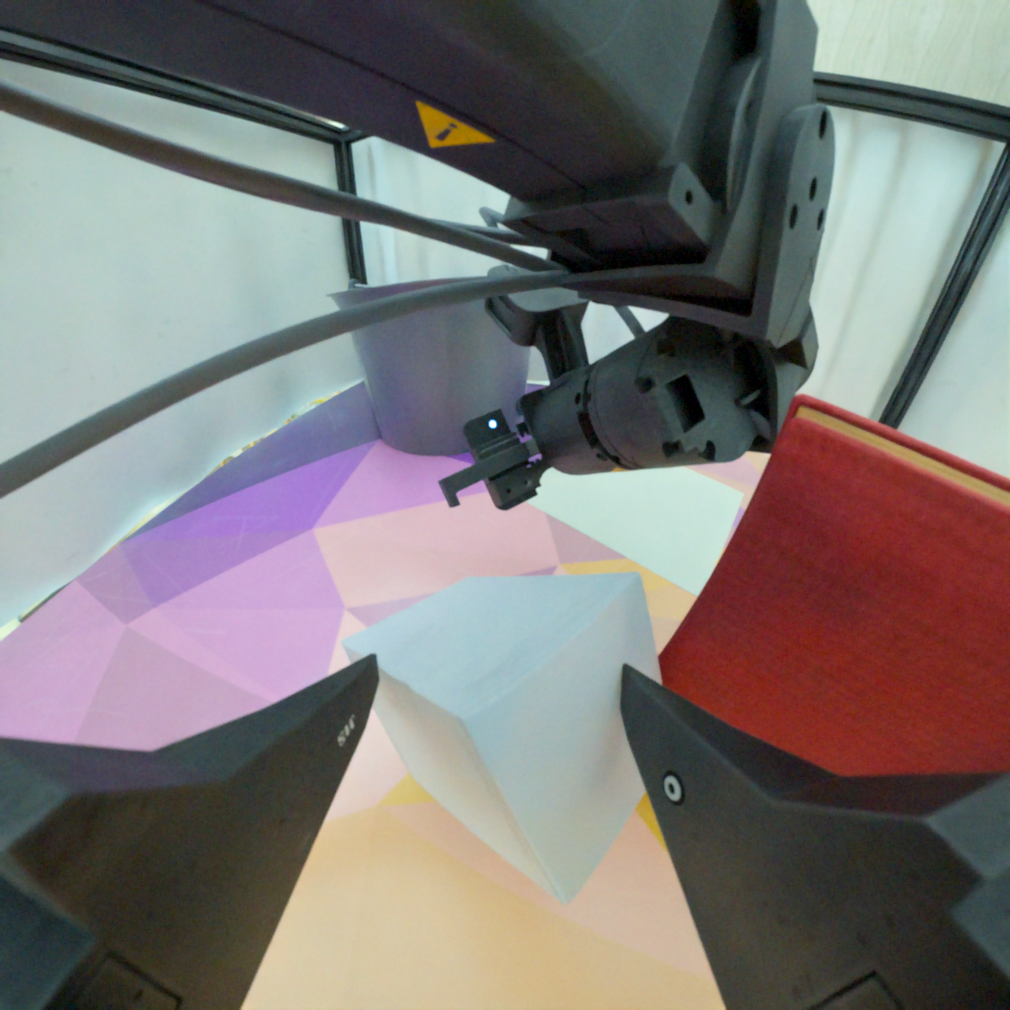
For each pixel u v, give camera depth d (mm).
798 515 60
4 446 182
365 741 178
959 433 296
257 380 511
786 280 57
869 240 310
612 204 52
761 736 92
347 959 84
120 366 285
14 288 162
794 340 78
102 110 160
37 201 149
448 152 52
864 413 459
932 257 271
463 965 86
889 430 53
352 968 81
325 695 62
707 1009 63
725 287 61
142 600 250
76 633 207
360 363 411
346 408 629
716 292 68
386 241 602
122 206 224
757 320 64
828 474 52
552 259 104
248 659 217
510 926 100
